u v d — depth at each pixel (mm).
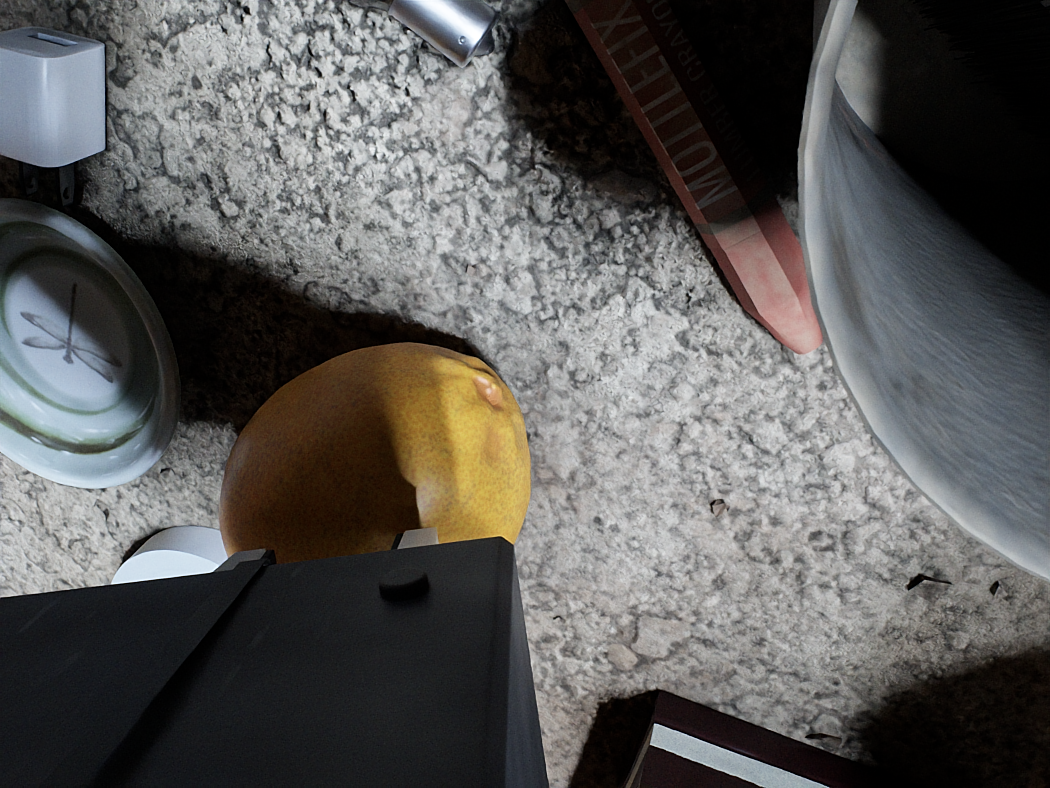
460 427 233
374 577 121
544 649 319
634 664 312
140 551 334
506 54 238
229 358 302
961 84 209
